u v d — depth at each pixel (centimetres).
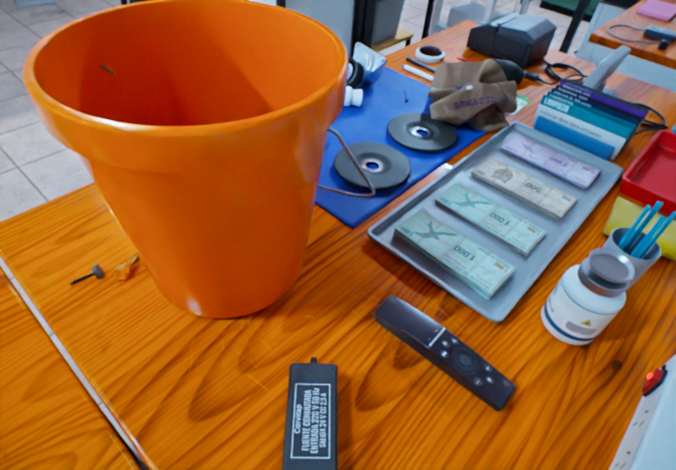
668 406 36.0
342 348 49.5
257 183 35.9
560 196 69.0
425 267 58.3
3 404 43.2
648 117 90.5
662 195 67.4
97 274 53.2
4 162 190.5
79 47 41.5
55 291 52.8
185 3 46.7
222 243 40.0
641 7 129.1
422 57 102.9
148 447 41.2
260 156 32.5
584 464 42.1
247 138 31.0
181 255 41.2
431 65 102.3
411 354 49.4
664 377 39.2
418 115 83.8
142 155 30.4
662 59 107.9
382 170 71.8
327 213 65.0
